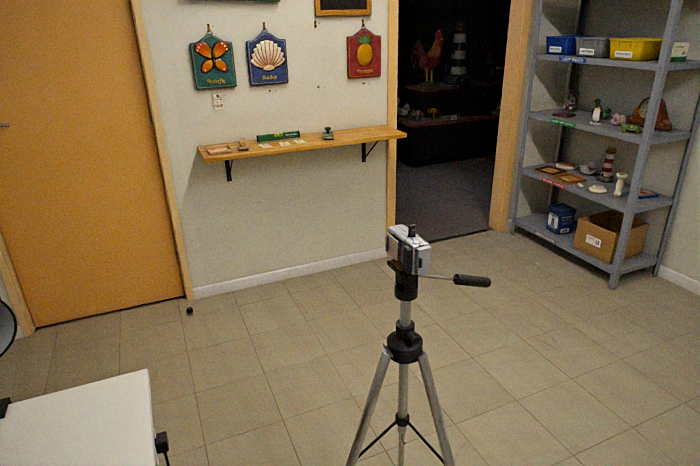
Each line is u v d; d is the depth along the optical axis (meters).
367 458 1.743
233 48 2.356
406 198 4.212
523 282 2.861
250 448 1.795
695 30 2.457
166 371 2.199
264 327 2.500
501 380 2.100
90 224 2.439
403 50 8.565
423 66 5.076
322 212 2.897
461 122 5.050
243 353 2.308
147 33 2.186
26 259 2.378
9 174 2.214
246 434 1.856
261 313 2.619
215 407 1.989
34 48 2.075
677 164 2.676
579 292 2.744
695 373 2.107
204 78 2.333
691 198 2.638
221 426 1.895
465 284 1.105
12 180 2.227
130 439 0.915
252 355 2.294
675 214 2.740
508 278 2.907
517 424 1.872
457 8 8.683
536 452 1.749
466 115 5.166
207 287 2.764
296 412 1.955
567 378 2.102
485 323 2.490
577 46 2.714
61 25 2.084
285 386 2.095
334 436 1.839
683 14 2.496
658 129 2.599
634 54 2.416
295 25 2.433
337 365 2.215
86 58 2.167
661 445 1.761
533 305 2.634
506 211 3.482
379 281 2.908
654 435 1.804
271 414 1.948
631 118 2.716
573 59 2.711
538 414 1.916
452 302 2.679
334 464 1.722
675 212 2.737
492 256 3.175
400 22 8.348
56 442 0.910
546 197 3.616
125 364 2.249
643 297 2.681
